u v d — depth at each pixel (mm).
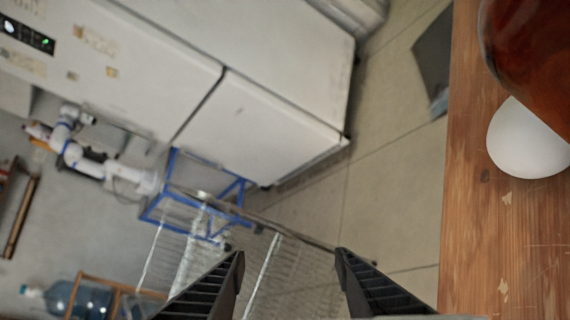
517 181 311
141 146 2545
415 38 1849
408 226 1563
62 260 3129
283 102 1820
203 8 1667
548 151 254
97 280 2894
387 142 1809
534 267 283
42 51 1687
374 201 1771
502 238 308
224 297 164
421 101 1698
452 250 343
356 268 186
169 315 144
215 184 2881
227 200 3311
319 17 2020
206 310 151
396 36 1977
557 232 276
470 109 369
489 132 280
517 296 287
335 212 1993
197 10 1650
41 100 2499
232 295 186
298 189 2369
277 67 1830
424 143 1615
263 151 2144
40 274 3037
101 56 1663
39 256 3051
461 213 346
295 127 1905
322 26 2022
